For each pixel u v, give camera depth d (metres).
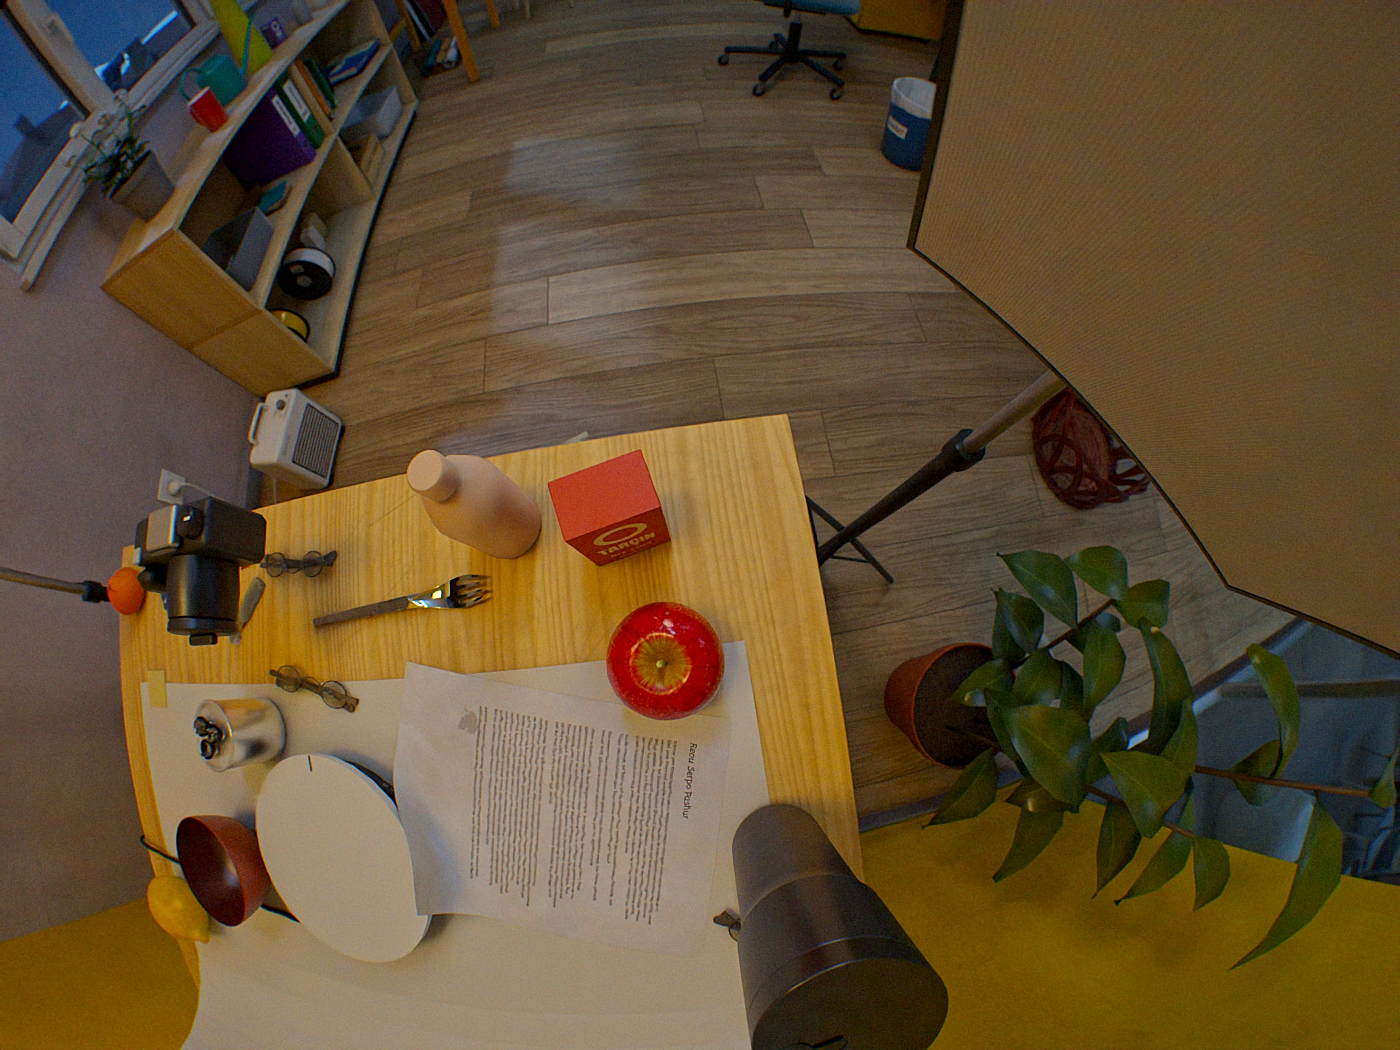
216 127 0.569
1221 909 0.288
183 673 0.341
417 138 1.509
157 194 0.476
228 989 0.233
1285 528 0.096
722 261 1.340
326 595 0.371
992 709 0.603
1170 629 1.133
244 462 1.085
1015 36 0.057
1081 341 0.145
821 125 1.531
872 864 0.798
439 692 0.355
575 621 0.375
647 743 0.353
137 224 0.511
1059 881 0.539
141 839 0.272
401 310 1.290
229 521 0.238
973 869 0.673
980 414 1.256
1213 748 1.043
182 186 0.526
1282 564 0.108
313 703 0.346
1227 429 0.101
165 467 0.769
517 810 0.337
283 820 0.283
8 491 0.290
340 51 1.075
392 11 1.446
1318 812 0.166
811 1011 0.127
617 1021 0.293
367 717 0.347
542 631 0.373
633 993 0.302
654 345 1.268
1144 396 0.134
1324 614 0.091
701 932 0.318
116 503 0.604
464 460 0.287
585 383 1.238
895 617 1.128
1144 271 0.089
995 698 0.607
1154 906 0.373
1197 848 0.255
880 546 1.166
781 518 0.398
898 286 1.345
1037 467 1.228
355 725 0.345
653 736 0.355
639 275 1.321
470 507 0.282
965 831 0.824
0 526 0.268
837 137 1.515
